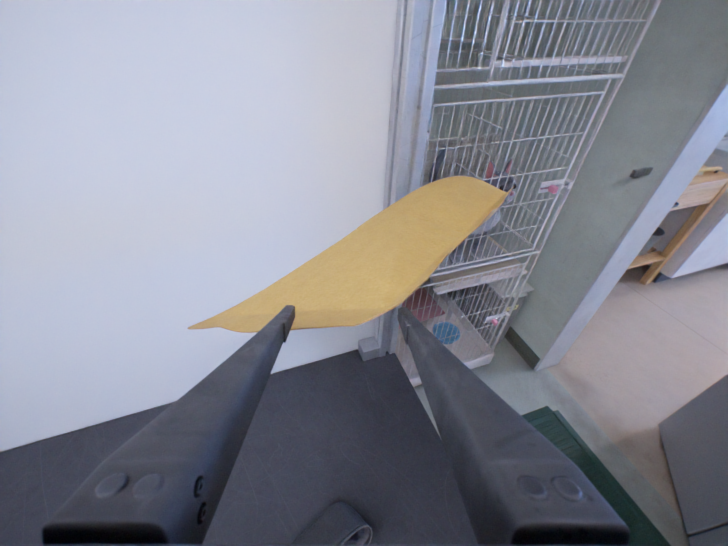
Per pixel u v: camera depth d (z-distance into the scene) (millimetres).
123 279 450
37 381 507
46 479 541
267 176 429
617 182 1027
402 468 556
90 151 347
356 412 633
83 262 417
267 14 326
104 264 428
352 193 488
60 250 399
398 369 708
